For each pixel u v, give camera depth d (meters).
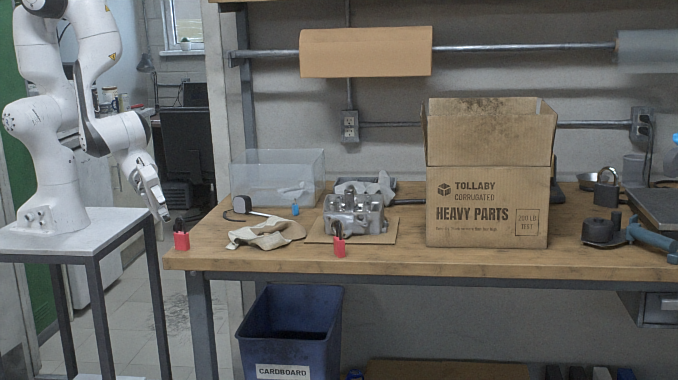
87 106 1.750
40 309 3.096
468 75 2.210
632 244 1.674
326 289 2.275
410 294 2.458
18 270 2.739
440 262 1.602
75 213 1.917
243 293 2.552
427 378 2.259
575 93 2.180
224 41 2.290
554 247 1.671
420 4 2.168
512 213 1.645
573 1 2.103
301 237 1.781
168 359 2.248
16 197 2.914
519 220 1.648
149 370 2.880
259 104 2.335
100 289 1.801
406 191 2.199
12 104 1.764
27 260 1.797
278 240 1.708
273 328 2.327
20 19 1.755
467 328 2.465
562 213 1.927
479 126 1.585
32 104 1.784
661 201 1.803
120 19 4.827
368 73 1.991
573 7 2.107
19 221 1.925
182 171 4.360
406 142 2.302
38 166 1.862
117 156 1.868
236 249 1.731
